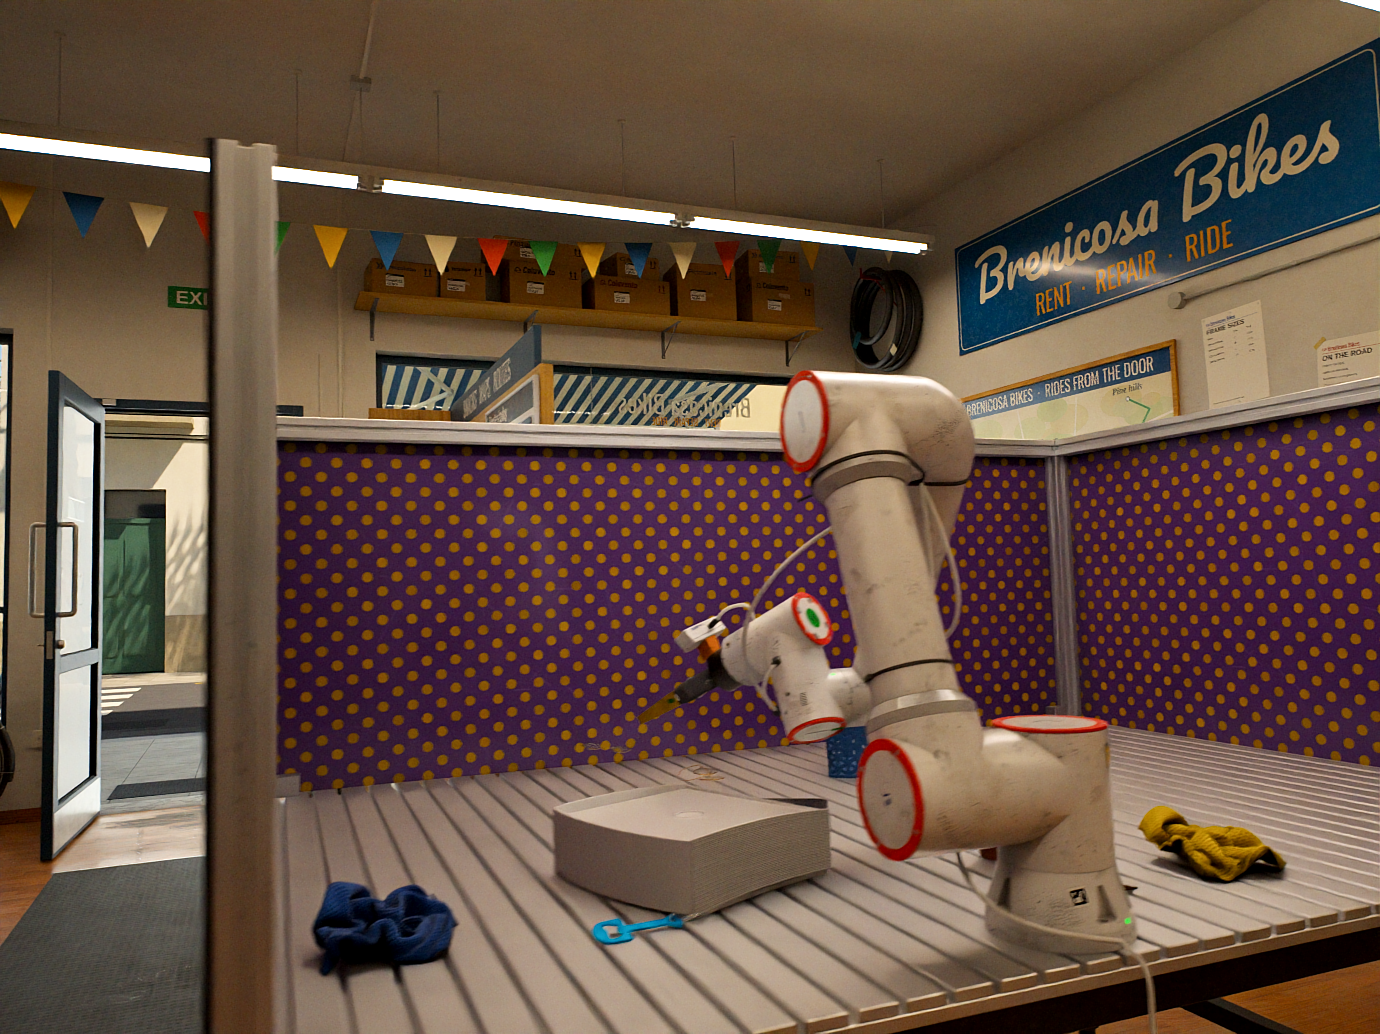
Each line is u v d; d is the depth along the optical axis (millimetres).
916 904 1168
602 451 2203
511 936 1100
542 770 2085
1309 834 1425
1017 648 2563
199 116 5138
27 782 5292
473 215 6409
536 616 2123
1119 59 4827
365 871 1416
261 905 723
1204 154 4647
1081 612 2573
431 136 5436
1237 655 2156
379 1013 909
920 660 1043
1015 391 5818
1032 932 1020
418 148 5580
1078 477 2582
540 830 1573
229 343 743
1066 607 2580
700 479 2282
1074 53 4759
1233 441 2164
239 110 5086
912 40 4601
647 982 962
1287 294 4287
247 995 723
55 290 5508
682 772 2019
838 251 7413
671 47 4602
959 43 4639
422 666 2031
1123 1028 2547
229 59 4600
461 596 2070
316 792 1923
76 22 4274
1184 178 4747
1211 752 2077
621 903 1202
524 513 2130
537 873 1341
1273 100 4332
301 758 1938
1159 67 4899
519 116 5234
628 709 2181
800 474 2375
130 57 4561
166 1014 2790
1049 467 2625
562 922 1140
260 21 4303
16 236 5458
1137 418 5010
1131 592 2422
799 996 920
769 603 2321
